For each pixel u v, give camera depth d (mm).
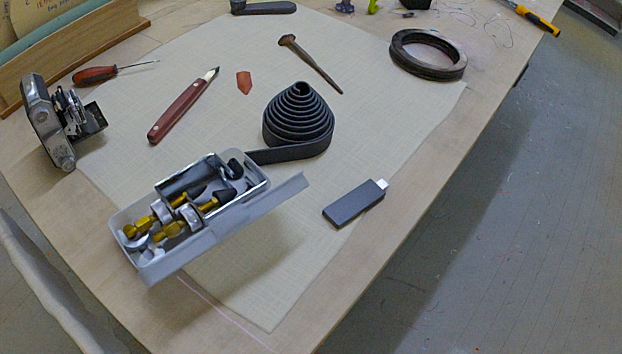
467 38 741
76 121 424
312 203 468
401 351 1247
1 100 488
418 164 523
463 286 1411
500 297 1398
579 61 2599
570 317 1371
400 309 1335
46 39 476
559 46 2672
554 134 1994
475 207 1626
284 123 469
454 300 1374
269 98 560
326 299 404
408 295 1368
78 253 390
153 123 509
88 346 410
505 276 1453
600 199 1767
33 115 355
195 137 503
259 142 511
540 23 838
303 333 380
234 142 506
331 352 1222
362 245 445
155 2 698
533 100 2144
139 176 458
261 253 424
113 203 432
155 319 365
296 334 379
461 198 1643
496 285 1426
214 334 367
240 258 417
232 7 670
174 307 376
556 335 1322
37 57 482
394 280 1396
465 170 1737
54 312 425
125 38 614
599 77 2524
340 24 699
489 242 1535
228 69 588
